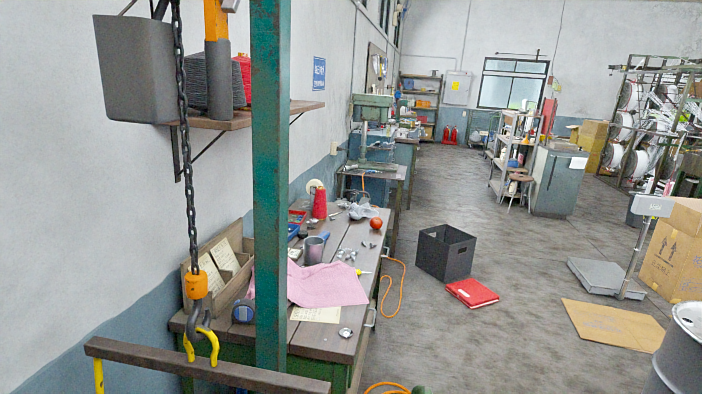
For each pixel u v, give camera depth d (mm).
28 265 664
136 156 891
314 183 1986
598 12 8311
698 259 2744
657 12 8119
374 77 4770
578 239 3990
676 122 5221
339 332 1062
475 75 9149
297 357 1050
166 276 1062
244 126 949
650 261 3119
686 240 2776
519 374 2051
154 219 982
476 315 2549
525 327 2458
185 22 1010
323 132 2642
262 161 755
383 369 2018
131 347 620
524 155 5283
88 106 746
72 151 723
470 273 3110
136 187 903
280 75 699
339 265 1422
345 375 1035
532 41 8711
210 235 1275
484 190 5598
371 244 1614
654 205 2548
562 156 4287
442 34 9008
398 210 3144
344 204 2056
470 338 2314
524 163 5315
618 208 5180
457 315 2534
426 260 3055
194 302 556
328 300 1213
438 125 9664
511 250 3604
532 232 4094
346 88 3256
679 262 2819
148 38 425
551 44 8660
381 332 2311
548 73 8851
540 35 8645
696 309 1472
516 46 8801
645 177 6863
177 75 458
